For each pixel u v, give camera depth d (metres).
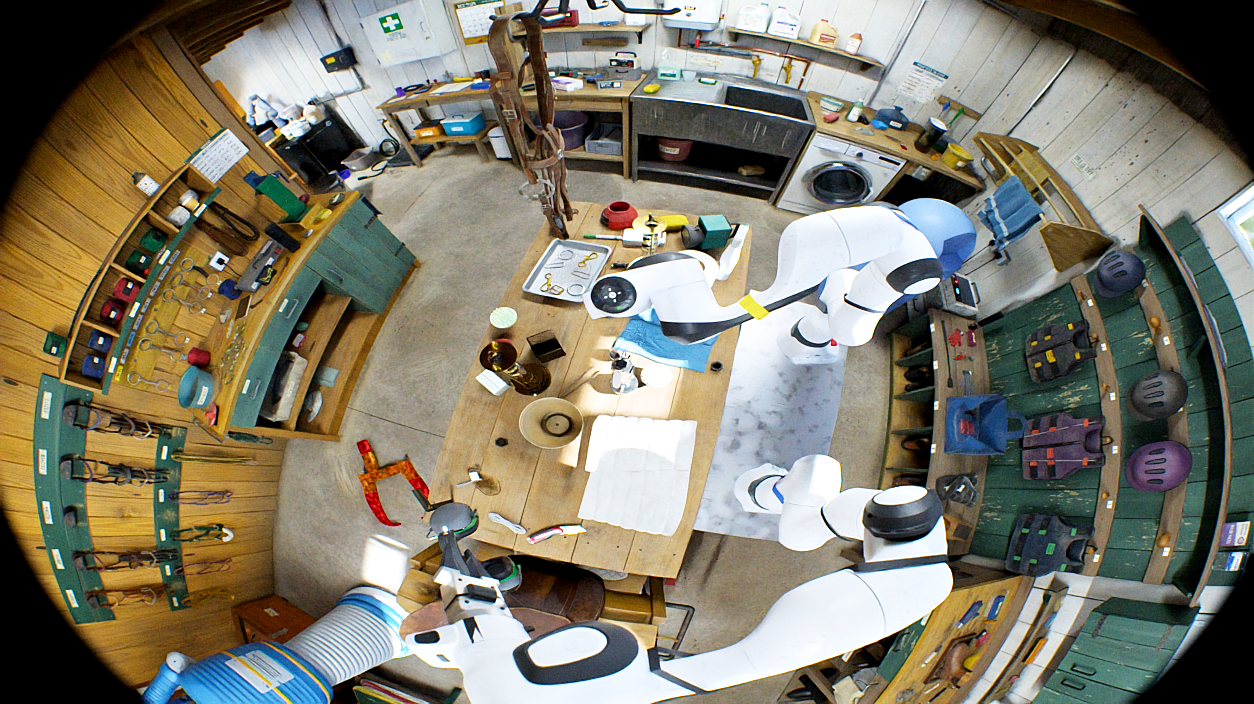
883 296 0.642
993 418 1.213
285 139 1.807
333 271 1.346
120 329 0.436
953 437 1.208
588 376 1.035
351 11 0.774
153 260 0.549
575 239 1.217
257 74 1.056
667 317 0.549
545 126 0.514
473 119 2.084
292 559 1.326
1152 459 0.302
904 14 0.682
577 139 2.158
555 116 2.144
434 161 2.570
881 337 1.969
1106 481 0.514
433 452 1.680
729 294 1.143
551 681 0.166
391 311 1.981
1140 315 0.492
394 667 1.081
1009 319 1.288
